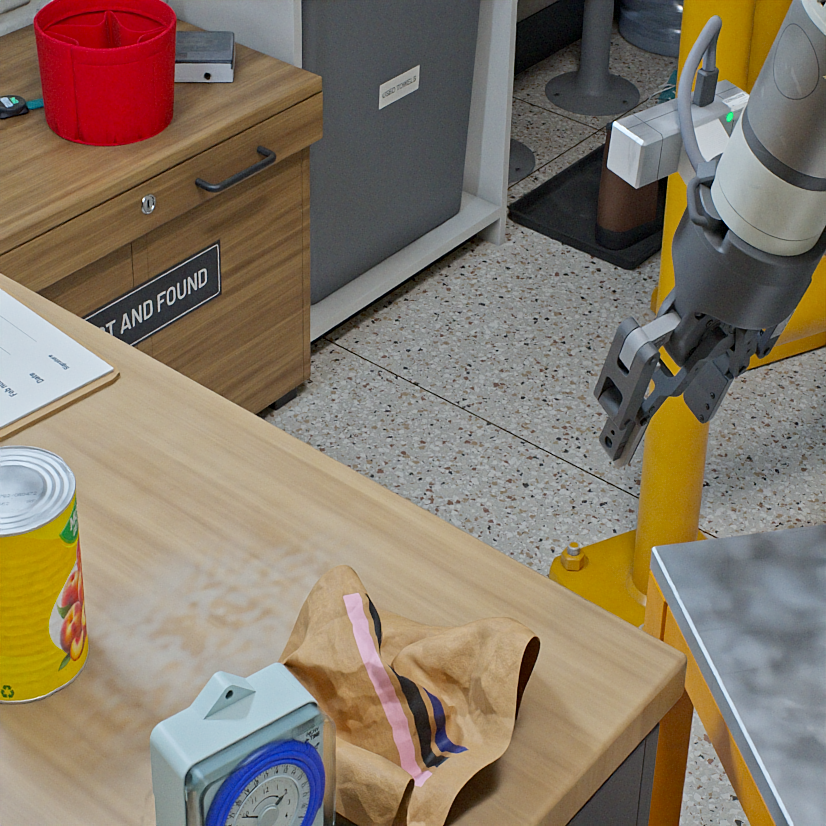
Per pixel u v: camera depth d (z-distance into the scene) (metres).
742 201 0.884
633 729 0.986
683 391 0.971
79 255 2.138
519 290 2.937
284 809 0.822
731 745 1.018
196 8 2.543
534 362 2.759
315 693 0.936
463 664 0.950
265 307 2.505
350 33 2.572
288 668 0.940
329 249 2.718
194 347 2.404
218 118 2.297
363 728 0.925
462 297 2.914
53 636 0.964
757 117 0.862
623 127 0.923
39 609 0.950
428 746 0.935
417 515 1.121
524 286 2.949
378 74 2.664
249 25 2.483
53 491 0.953
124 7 2.311
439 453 2.556
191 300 2.368
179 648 1.014
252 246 2.439
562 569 2.298
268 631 1.028
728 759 1.025
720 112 0.944
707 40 0.923
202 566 1.074
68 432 1.184
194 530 1.103
